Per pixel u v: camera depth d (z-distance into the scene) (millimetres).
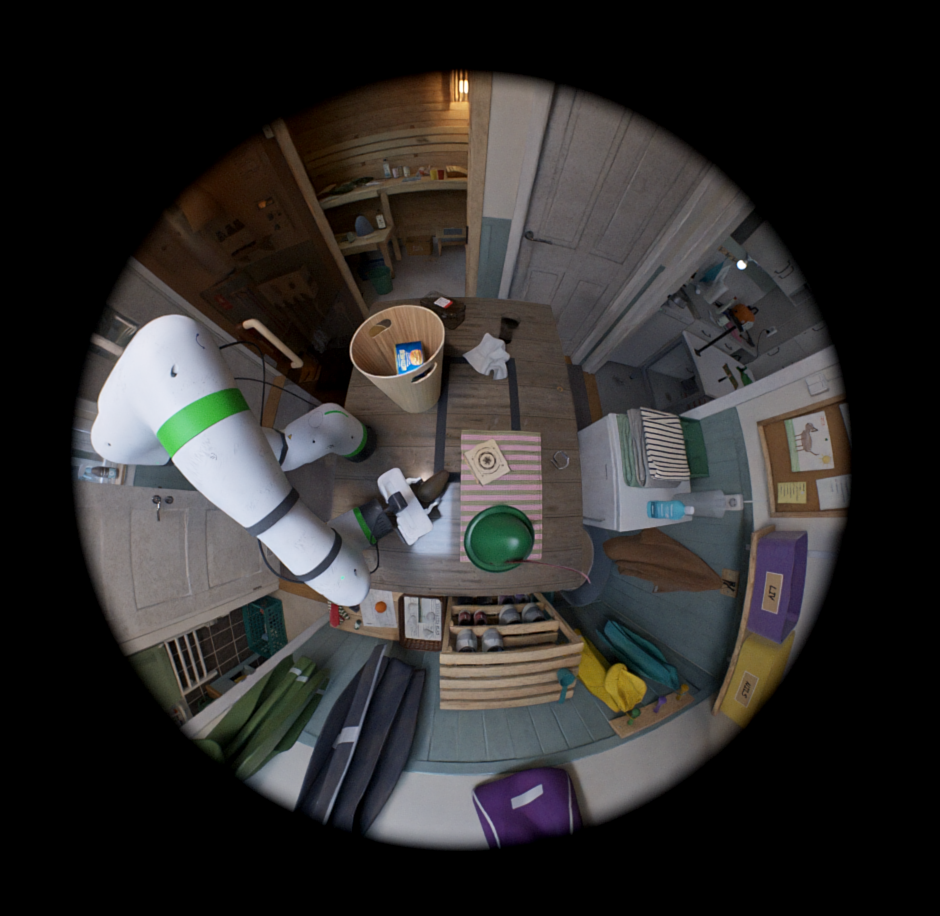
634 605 928
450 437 713
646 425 566
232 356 1142
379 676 506
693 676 360
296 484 1503
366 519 432
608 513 725
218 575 774
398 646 864
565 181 428
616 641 709
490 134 268
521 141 281
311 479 1513
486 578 627
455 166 1078
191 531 652
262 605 1184
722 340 954
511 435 713
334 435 485
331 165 868
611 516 704
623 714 348
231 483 160
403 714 441
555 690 497
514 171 402
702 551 583
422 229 1911
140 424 89
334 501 668
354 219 1621
